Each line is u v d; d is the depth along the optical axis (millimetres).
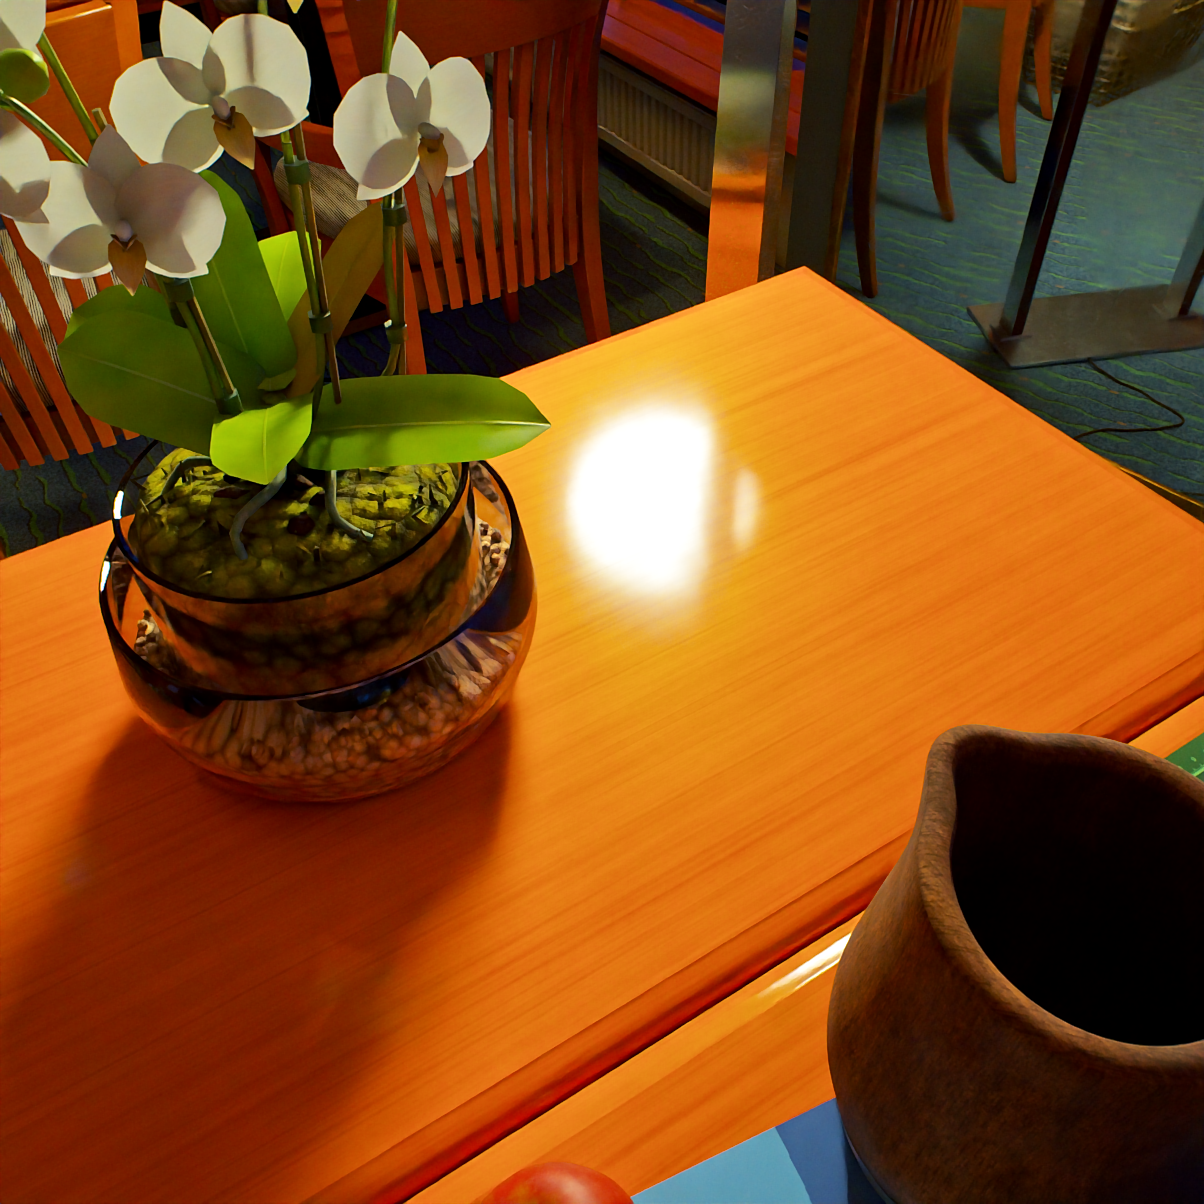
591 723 580
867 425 750
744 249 1104
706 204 2500
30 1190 430
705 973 484
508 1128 447
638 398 781
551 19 1435
